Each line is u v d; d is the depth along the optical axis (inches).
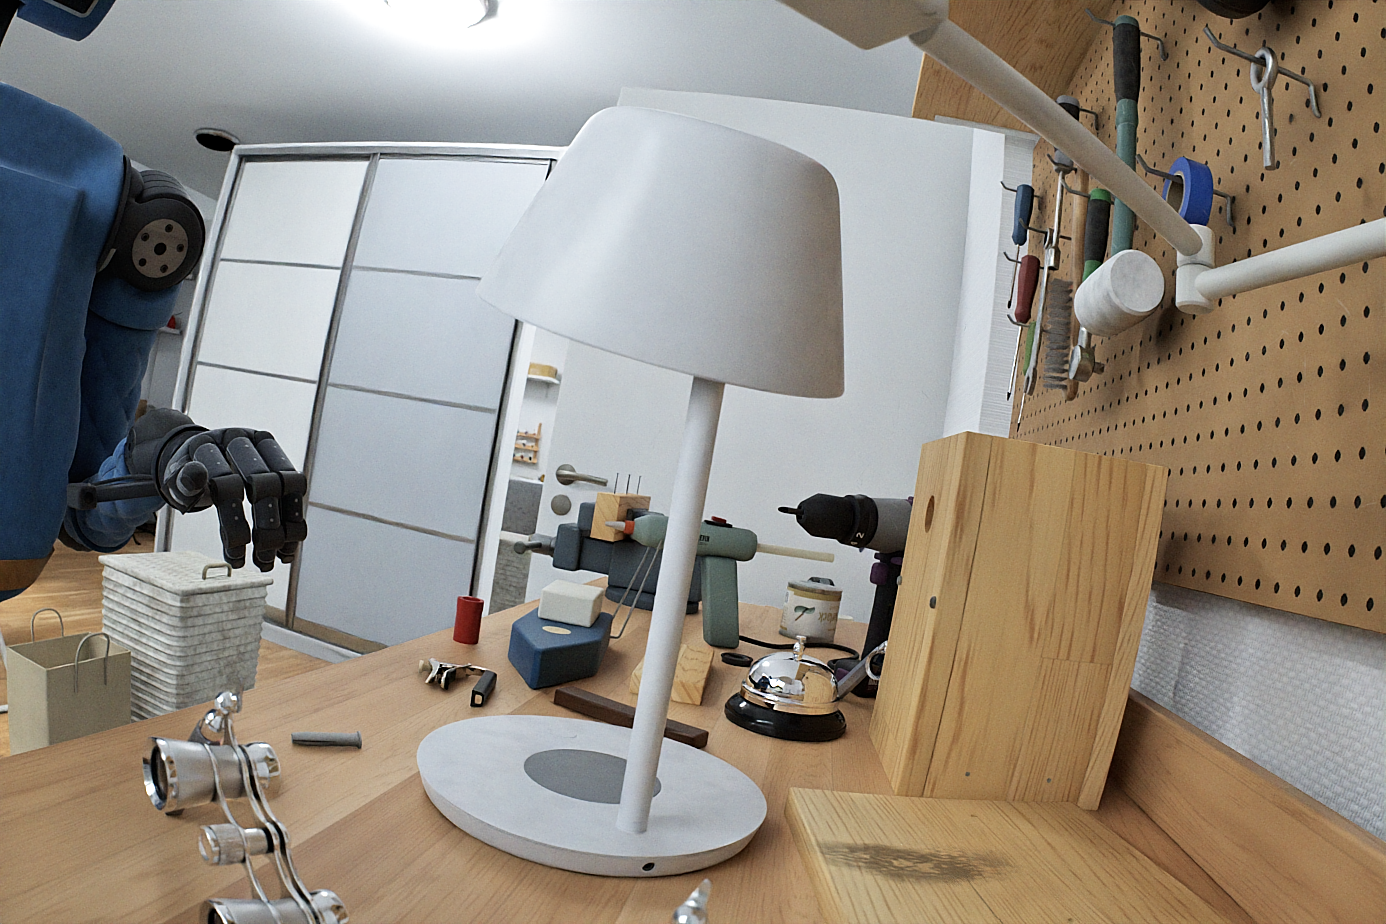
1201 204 18.85
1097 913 11.49
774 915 12.50
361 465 130.66
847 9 9.05
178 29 103.57
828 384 15.21
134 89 127.99
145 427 21.76
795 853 15.30
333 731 17.03
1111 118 32.28
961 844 14.78
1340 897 9.09
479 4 95.13
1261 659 16.64
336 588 129.97
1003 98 10.52
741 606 50.32
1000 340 53.27
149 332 27.71
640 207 13.64
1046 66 41.56
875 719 24.55
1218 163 20.68
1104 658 19.15
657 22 97.90
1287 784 12.75
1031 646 19.36
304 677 20.24
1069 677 19.21
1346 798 11.37
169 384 199.66
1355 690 12.22
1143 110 27.83
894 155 77.29
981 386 53.98
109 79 122.17
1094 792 18.91
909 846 14.55
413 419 129.69
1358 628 12.66
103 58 112.28
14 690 52.60
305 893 8.80
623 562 44.69
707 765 18.33
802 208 14.34
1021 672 19.34
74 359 23.43
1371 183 12.24
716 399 14.24
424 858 12.32
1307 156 15.07
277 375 136.35
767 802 18.10
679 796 16.12
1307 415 14.95
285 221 138.83
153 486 20.50
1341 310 13.66
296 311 136.78
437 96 130.02
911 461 75.09
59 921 6.82
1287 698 14.91
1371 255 9.50
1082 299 25.80
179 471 16.35
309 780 14.10
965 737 19.36
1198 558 19.95
